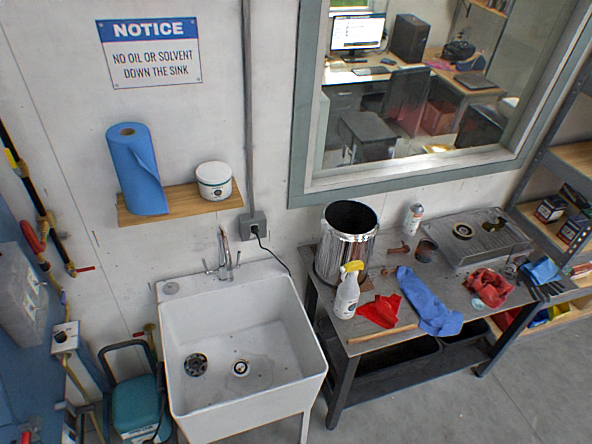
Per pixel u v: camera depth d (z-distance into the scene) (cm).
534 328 253.3
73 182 126.1
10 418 98.7
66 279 151.4
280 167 149.5
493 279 171.3
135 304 173.5
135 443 171.2
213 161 134.8
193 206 131.2
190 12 105.0
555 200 200.7
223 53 114.8
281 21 114.2
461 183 192.7
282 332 189.7
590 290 228.9
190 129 127.2
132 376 209.9
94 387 205.2
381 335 149.8
